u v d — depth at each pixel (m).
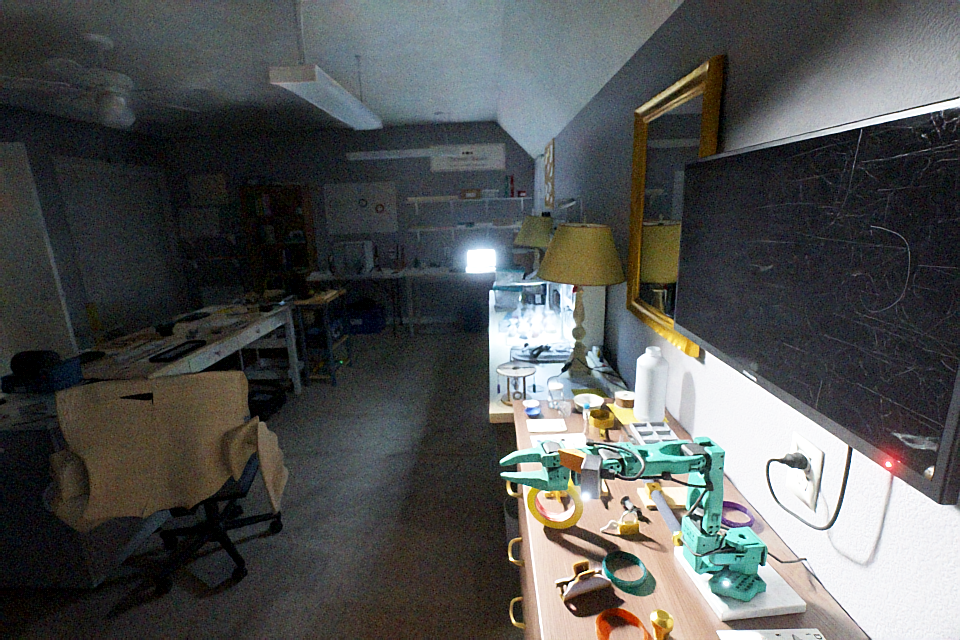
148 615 1.679
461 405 3.396
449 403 3.438
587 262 1.701
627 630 0.680
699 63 1.150
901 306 0.526
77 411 1.473
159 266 5.476
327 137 5.379
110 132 4.753
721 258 0.933
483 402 3.435
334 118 4.769
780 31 0.833
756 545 0.724
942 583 0.558
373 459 2.695
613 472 0.581
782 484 0.861
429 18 2.355
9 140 3.749
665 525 0.899
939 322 0.483
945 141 0.472
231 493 1.731
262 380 4.043
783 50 0.826
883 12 0.619
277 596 1.743
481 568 1.848
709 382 1.143
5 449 1.610
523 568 1.324
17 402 1.787
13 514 1.676
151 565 1.921
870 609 0.667
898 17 0.597
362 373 4.137
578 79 2.269
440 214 5.554
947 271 0.473
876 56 0.632
